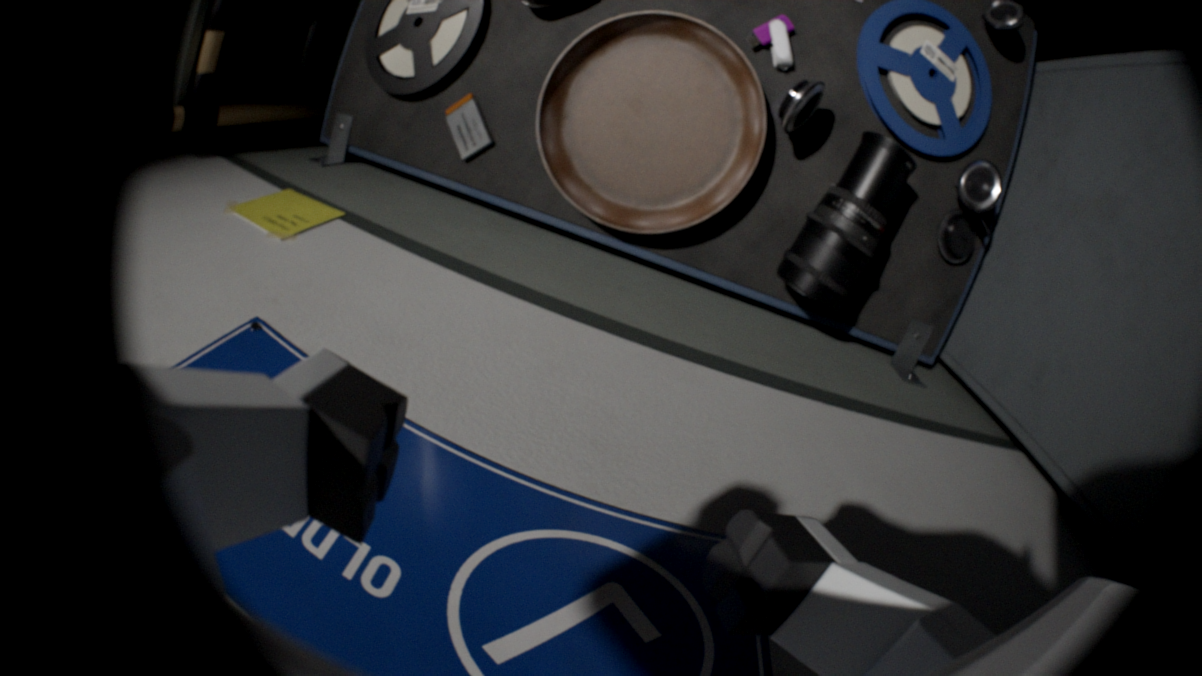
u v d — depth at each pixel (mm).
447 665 65
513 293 302
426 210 387
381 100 400
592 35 364
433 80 381
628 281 417
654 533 148
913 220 425
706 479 194
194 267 131
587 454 182
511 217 470
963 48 356
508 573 106
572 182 410
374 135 412
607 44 380
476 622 83
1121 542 137
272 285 170
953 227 404
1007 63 364
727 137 405
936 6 345
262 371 117
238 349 115
